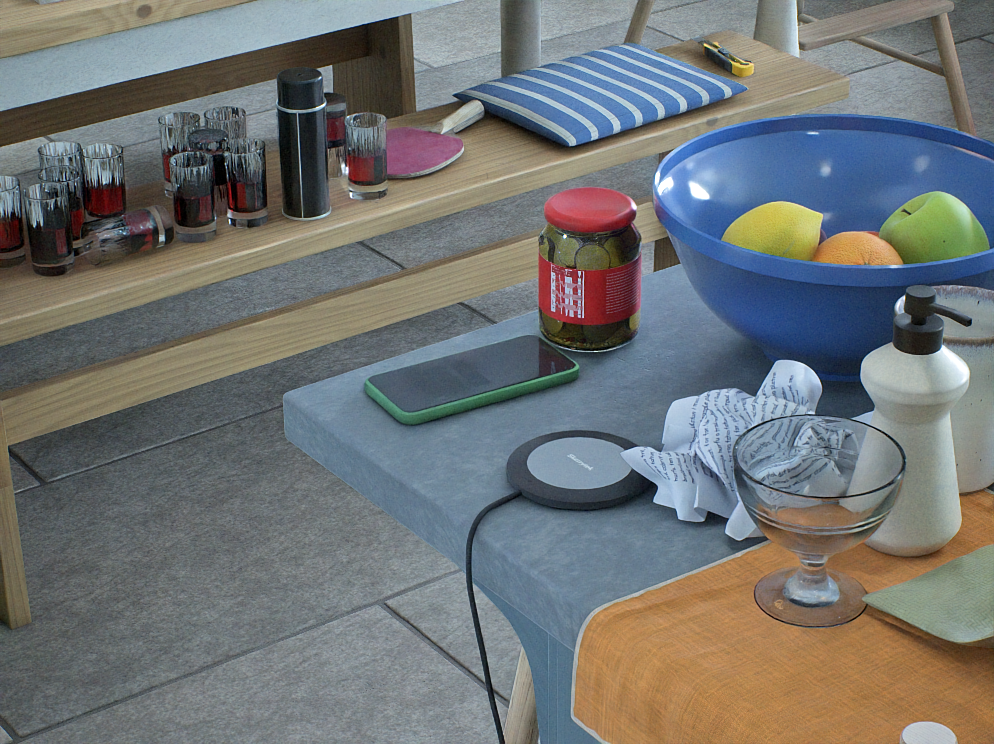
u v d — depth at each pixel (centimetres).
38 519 337.6
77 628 312.3
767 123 184.8
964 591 145.5
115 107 422.1
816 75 366.6
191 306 399.8
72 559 327.8
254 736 290.4
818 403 170.4
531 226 428.0
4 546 307.1
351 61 456.6
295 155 314.6
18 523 336.7
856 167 185.7
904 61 461.6
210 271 307.9
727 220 183.3
